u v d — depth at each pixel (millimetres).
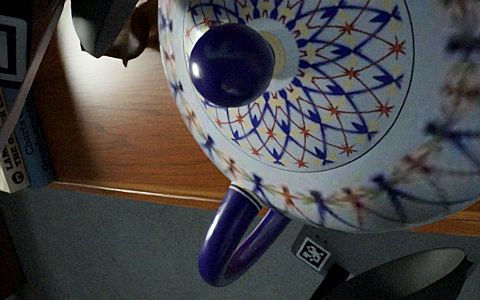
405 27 72
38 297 2594
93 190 432
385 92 78
